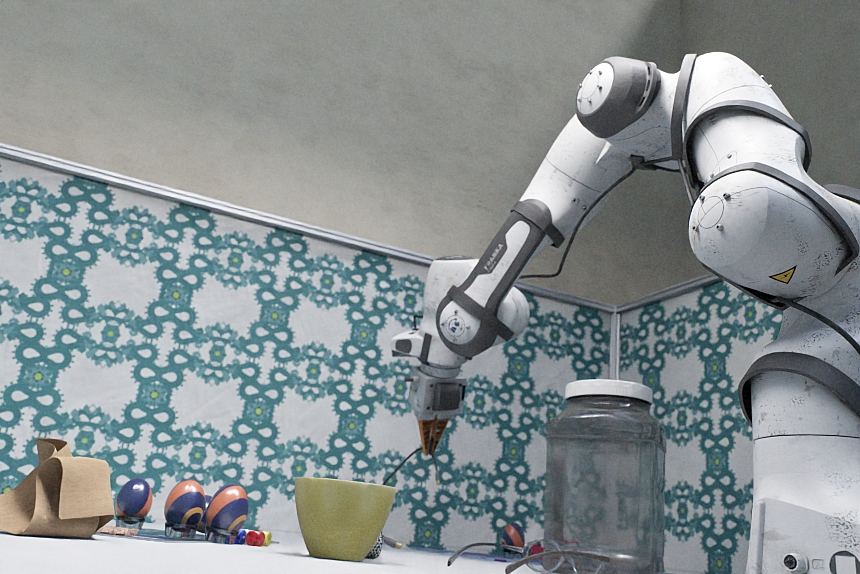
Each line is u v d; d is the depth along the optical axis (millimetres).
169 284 1560
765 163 701
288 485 1567
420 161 2007
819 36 2032
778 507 614
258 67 1868
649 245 2290
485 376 1844
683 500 1702
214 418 1534
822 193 682
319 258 1724
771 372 665
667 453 1781
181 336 1545
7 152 1465
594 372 1996
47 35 1664
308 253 1715
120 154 1668
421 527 1674
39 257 1462
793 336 674
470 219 2030
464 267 1194
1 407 1372
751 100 797
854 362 636
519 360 1899
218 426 1534
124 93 1706
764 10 2250
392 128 1994
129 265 1534
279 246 1688
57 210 1498
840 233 669
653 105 909
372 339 1734
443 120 2073
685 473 1715
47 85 1637
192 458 1496
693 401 1743
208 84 1800
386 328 1756
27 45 1640
